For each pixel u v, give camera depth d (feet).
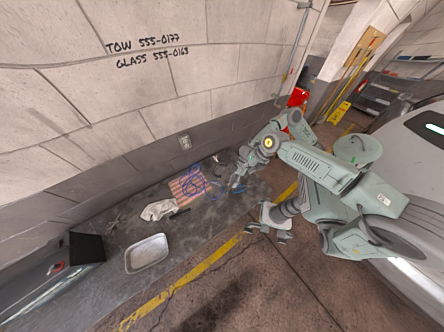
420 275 1.916
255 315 3.024
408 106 5.153
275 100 3.156
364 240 0.776
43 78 0.869
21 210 1.385
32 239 1.737
